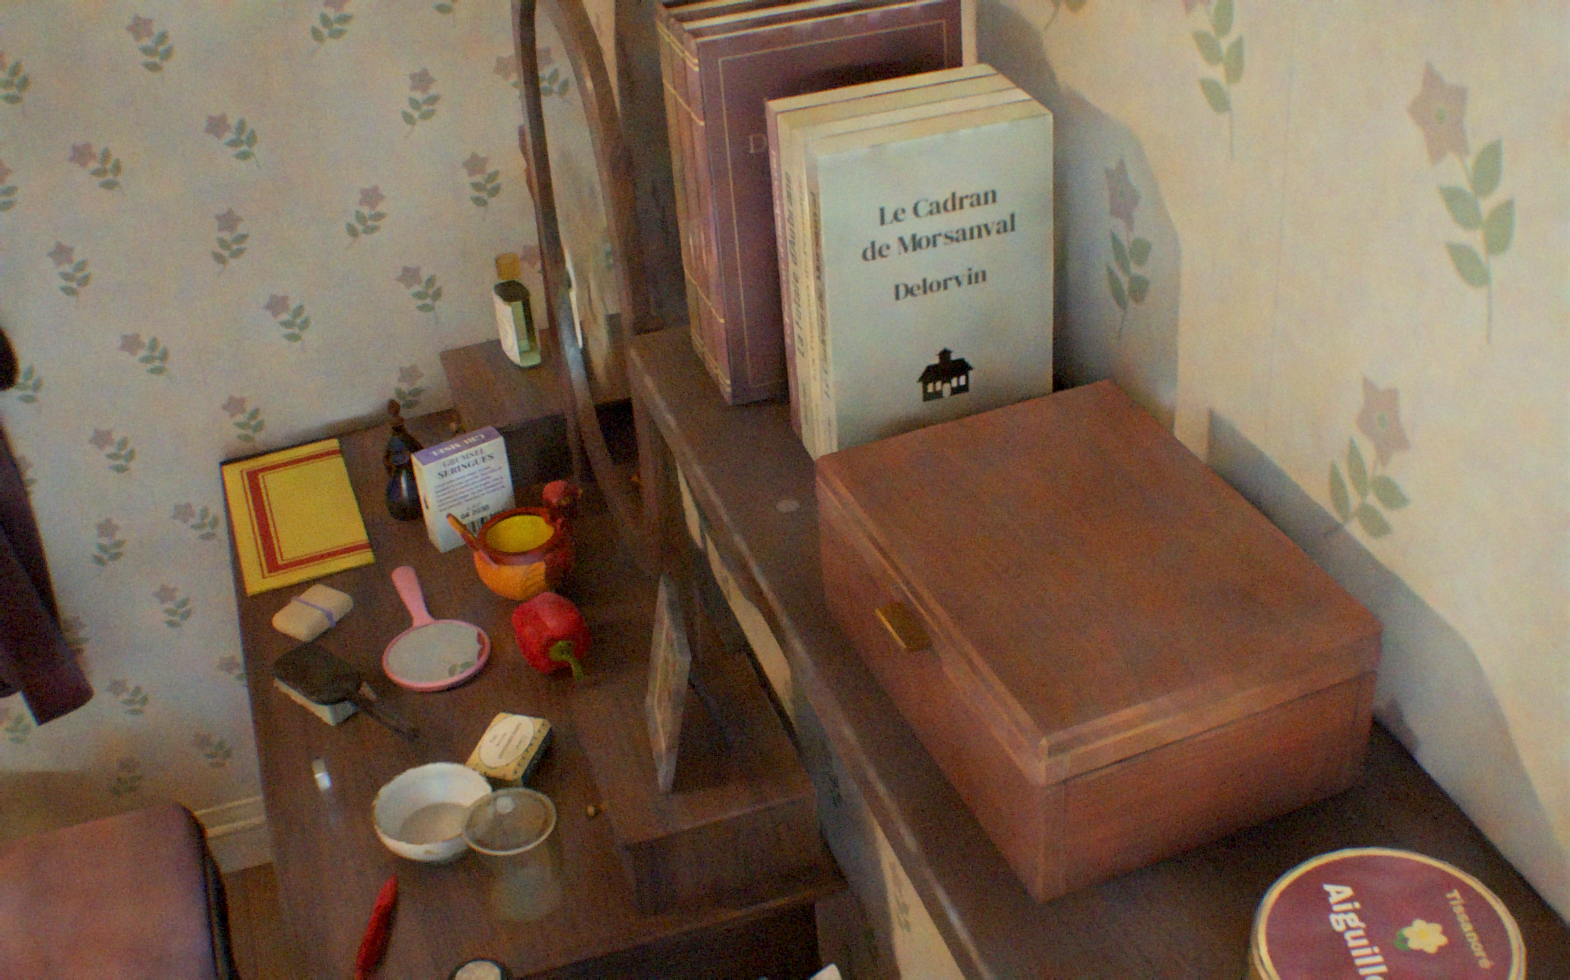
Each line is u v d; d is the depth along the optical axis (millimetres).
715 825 1546
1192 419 813
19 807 2546
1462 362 602
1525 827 626
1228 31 696
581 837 1670
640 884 1562
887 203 789
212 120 2133
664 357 994
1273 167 691
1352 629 631
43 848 2114
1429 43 573
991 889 647
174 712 2551
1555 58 515
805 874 1612
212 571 2454
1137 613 648
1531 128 535
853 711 736
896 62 872
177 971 1947
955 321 832
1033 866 632
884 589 710
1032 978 611
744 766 1595
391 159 2237
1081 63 831
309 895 1623
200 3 2055
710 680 1699
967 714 655
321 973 1541
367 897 1618
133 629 2459
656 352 999
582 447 2149
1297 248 689
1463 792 662
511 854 1656
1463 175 575
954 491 721
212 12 2065
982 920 635
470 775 1700
